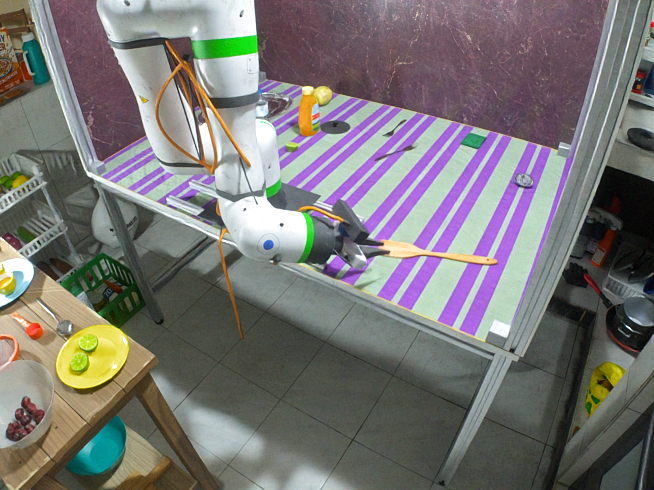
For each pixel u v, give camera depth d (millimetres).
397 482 1467
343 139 1578
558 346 1867
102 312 1878
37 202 2172
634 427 956
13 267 1128
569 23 1245
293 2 1731
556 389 1706
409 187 1343
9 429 750
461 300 1001
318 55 1825
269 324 2022
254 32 794
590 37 1233
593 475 1090
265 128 1074
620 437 1023
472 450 1540
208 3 721
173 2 716
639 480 689
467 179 1372
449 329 948
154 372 1829
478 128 1633
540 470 1457
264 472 1507
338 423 1649
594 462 1137
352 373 1817
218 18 735
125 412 1681
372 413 1677
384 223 1216
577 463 1224
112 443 1415
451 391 1734
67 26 1226
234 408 1704
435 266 1086
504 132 1589
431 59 1577
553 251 710
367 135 1598
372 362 1855
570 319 1977
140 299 2069
